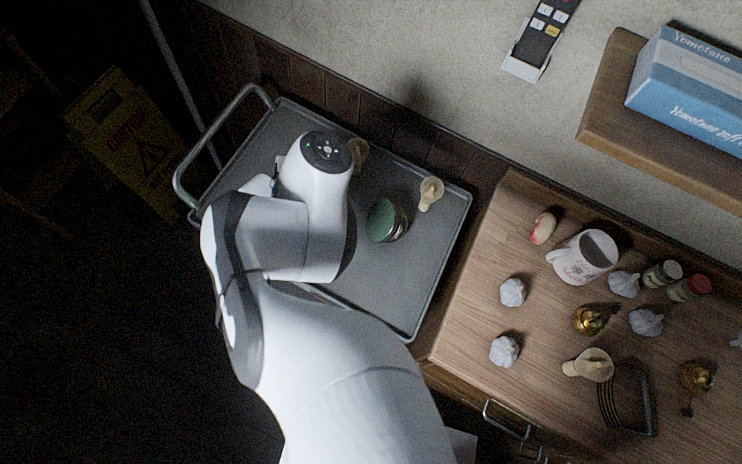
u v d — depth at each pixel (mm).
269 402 310
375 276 915
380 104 982
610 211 900
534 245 922
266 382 304
